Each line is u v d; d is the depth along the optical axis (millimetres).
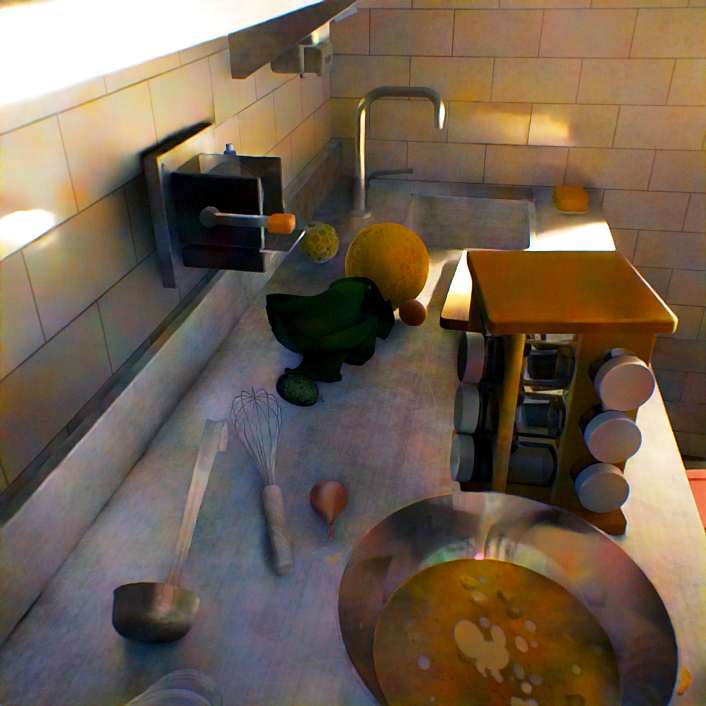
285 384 931
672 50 1599
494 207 1727
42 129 677
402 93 1474
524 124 1735
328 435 904
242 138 1201
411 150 1821
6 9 226
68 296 741
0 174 626
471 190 1778
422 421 928
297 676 611
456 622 598
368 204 1693
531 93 1698
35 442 709
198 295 1034
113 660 627
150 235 906
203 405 965
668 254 1820
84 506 754
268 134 1335
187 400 976
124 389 819
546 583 633
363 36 1712
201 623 658
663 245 1812
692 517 773
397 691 545
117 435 808
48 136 686
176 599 606
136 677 612
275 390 995
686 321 1898
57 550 712
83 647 639
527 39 1645
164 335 930
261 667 618
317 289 1283
